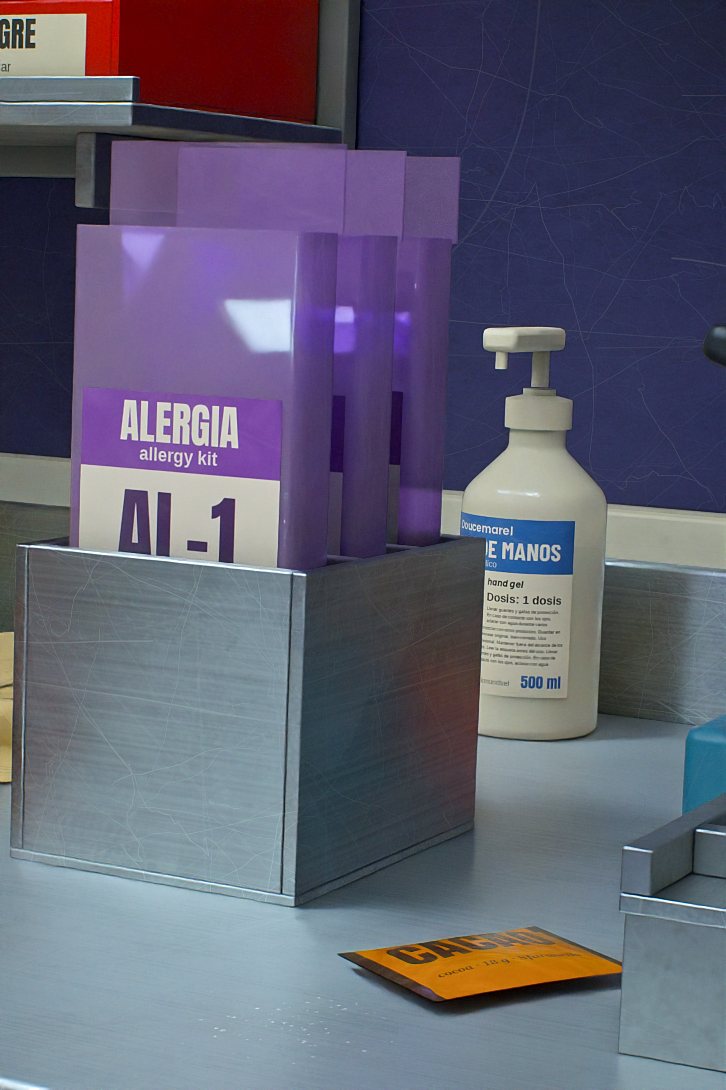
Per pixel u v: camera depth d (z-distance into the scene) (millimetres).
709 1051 724
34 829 937
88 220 1484
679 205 1313
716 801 790
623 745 1209
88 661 919
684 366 1320
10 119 1222
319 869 902
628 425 1338
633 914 731
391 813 951
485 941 819
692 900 721
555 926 876
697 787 1001
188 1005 769
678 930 725
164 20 1237
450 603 982
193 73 1266
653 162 1318
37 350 1509
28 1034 735
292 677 880
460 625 992
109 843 922
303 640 877
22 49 1228
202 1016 759
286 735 884
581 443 1351
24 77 1216
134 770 914
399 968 794
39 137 1351
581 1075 716
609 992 799
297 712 880
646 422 1333
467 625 998
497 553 1202
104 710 918
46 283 1502
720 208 1303
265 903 893
